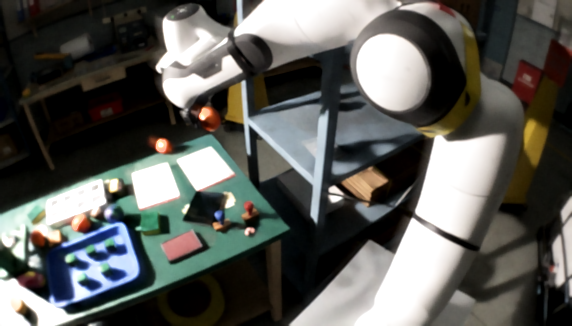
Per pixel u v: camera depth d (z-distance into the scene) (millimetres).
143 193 1002
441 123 255
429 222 343
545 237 1478
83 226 816
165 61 647
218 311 1142
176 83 482
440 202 320
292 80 3535
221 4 3051
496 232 1720
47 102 2442
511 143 247
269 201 1345
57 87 1898
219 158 1163
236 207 968
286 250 1576
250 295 1277
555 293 1067
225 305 1230
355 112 1209
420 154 1432
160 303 1143
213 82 448
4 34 1779
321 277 1440
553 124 2962
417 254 358
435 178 323
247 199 997
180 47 549
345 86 1400
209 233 881
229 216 937
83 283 675
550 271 1244
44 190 2007
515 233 1688
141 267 766
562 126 2819
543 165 2283
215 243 853
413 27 217
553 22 2569
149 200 977
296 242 1178
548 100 1367
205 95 483
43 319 562
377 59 239
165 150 1151
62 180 2120
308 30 344
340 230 1214
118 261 770
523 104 3354
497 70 3897
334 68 665
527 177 1664
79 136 2647
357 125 1132
